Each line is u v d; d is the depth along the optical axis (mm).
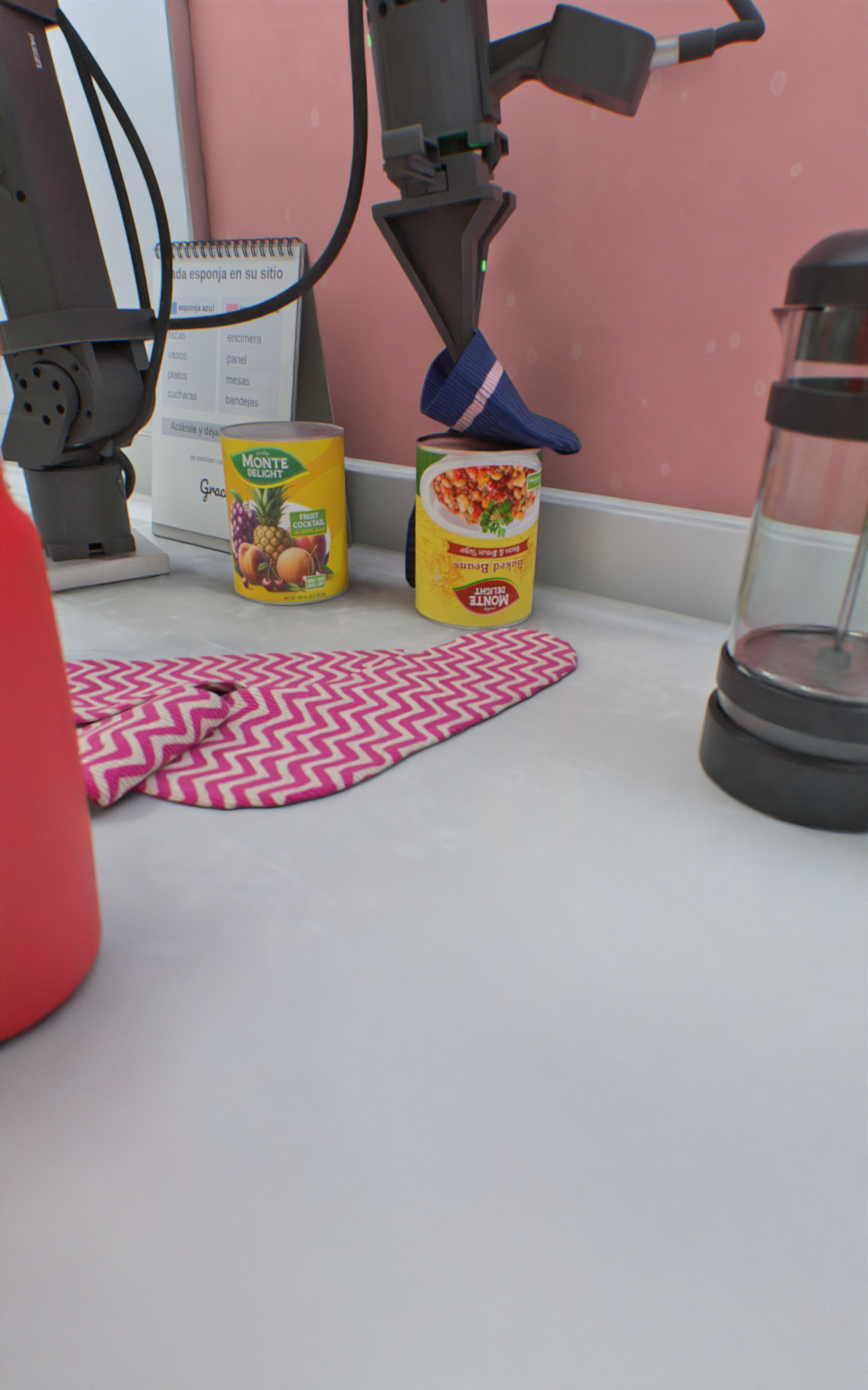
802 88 380
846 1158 180
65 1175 173
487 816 298
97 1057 200
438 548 458
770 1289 155
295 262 514
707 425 459
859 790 284
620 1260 160
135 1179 173
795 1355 146
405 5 352
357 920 247
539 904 255
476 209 380
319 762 325
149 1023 210
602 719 371
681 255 436
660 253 442
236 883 261
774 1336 148
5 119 427
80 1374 141
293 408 540
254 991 220
